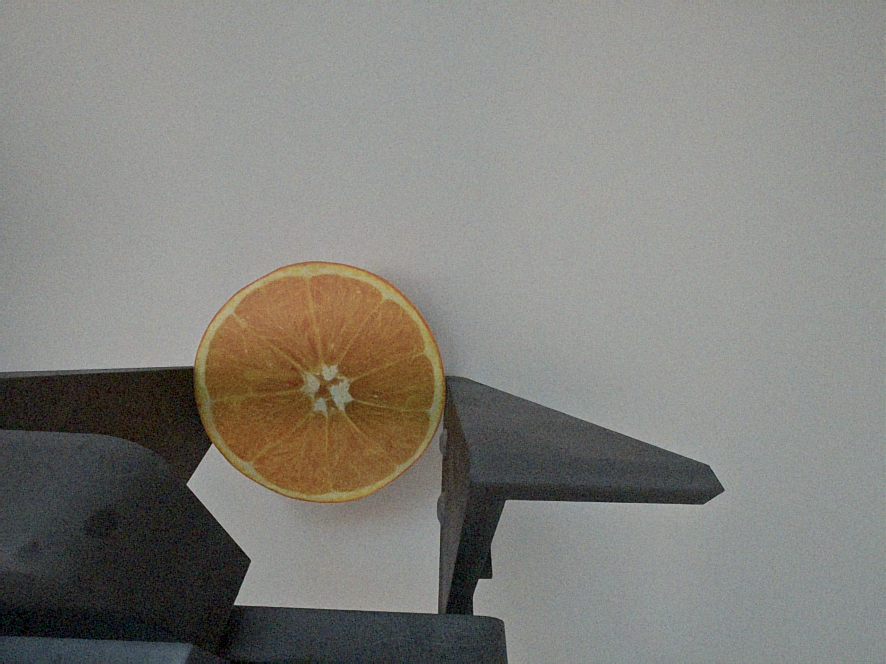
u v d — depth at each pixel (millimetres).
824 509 134
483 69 117
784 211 122
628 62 117
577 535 136
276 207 123
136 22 116
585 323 127
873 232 122
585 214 122
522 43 116
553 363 128
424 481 134
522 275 125
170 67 118
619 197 121
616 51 116
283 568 139
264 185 122
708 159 120
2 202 124
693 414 130
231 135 120
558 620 140
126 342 129
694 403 130
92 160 122
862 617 139
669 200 121
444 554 59
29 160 122
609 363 128
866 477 132
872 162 119
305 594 140
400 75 118
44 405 61
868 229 122
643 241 123
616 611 140
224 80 118
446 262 125
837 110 118
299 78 118
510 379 129
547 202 122
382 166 121
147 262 126
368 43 117
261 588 140
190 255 125
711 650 141
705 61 116
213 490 135
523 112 119
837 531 135
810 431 130
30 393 58
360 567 139
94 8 116
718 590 138
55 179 123
